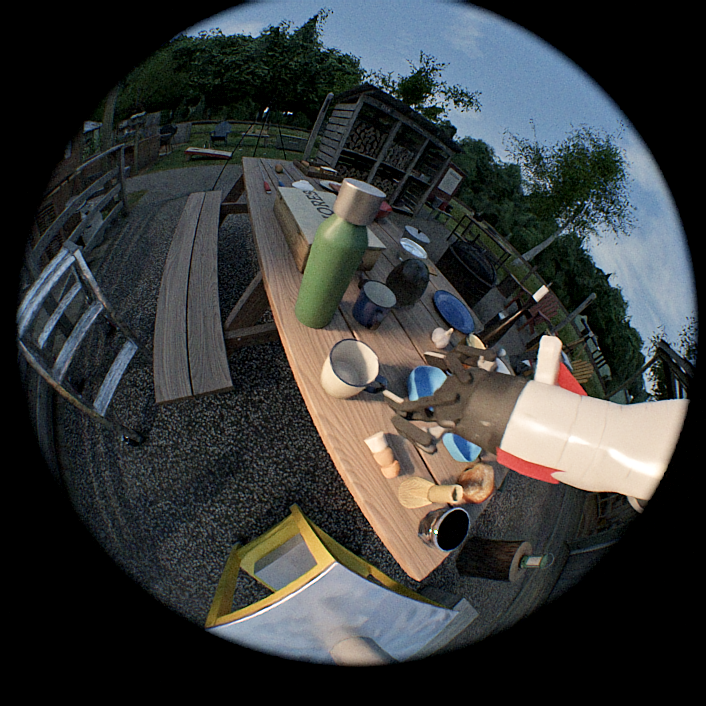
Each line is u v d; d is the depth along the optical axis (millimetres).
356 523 701
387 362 443
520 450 96
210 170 2437
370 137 2266
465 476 303
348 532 656
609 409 52
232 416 824
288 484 734
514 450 101
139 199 1342
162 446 551
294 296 452
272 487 695
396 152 2638
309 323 404
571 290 21836
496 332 513
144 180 1622
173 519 352
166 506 376
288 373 1092
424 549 202
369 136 2235
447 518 213
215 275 752
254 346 1099
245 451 751
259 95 13922
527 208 28457
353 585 154
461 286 2189
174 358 493
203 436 696
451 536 189
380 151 2536
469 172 29141
